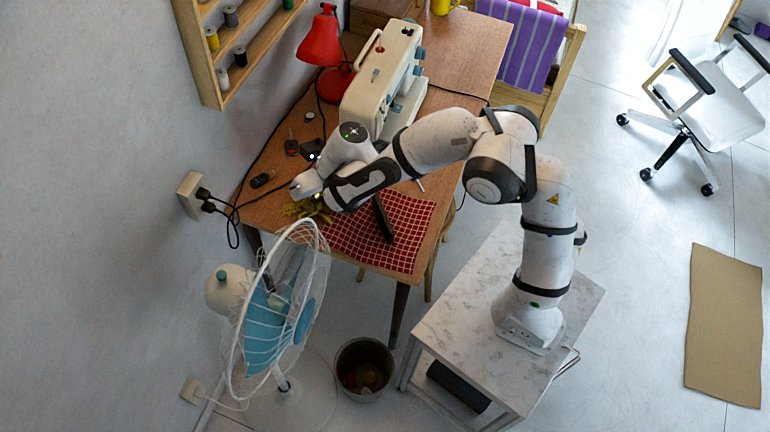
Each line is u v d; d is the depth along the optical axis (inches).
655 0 137.54
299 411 73.13
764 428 73.75
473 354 54.24
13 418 32.15
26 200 29.15
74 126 31.51
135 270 44.29
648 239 93.44
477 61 73.30
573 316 56.99
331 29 55.07
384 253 56.13
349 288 85.55
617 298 86.66
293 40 60.65
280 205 58.73
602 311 85.25
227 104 51.00
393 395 76.49
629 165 102.82
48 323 34.28
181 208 49.00
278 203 58.86
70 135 31.41
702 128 85.64
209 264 59.06
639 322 84.34
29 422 34.11
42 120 28.51
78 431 41.20
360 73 54.54
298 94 68.19
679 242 93.41
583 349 81.51
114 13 31.36
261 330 38.32
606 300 86.39
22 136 27.29
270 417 72.52
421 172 42.13
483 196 36.78
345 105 52.74
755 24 135.22
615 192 98.89
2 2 22.55
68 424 39.45
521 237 62.22
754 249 93.36
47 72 27.59
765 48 131.41
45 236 31.81
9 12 23.25
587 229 93.96
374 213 58.74
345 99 52.86
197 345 62.55
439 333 55.34
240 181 60.09
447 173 62.30
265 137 62.77
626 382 78.58
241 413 73.63
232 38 43.27
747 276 89.64
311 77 69.81
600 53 121.51
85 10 28.74
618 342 82.30
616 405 76.50
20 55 25.10
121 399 47.65
